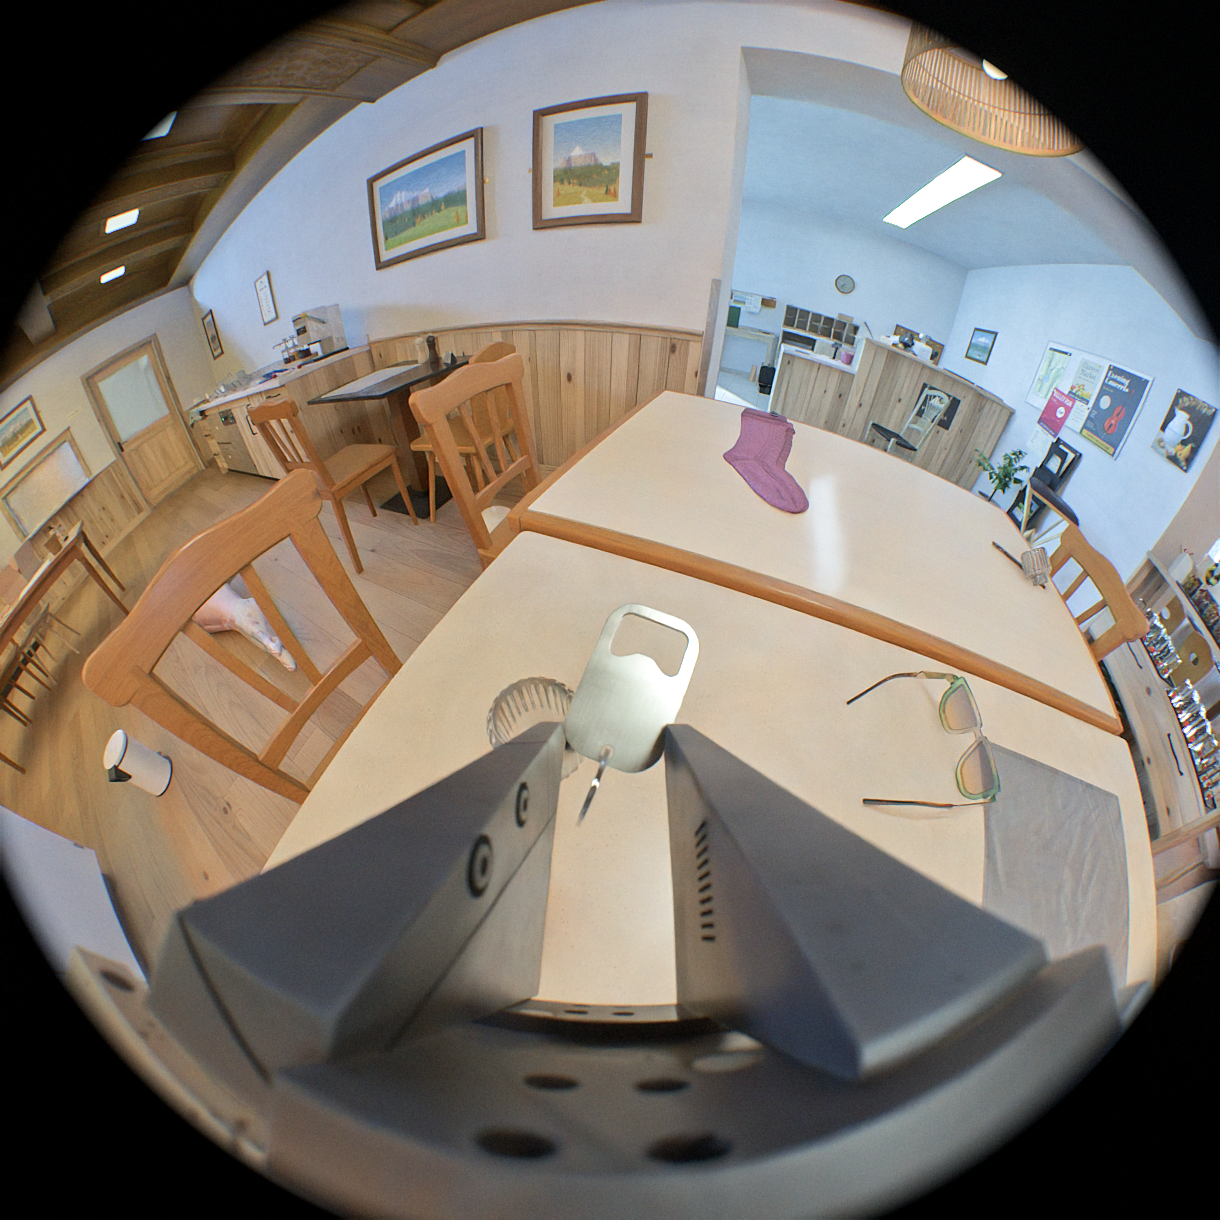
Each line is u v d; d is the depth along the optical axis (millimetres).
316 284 1418
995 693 317
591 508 503
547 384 1622
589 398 1609
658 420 771
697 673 344
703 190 770
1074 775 215
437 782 51
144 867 433
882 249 2468
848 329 3498
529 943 51
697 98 459
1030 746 259
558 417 1742
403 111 532
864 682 336
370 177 828
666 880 221
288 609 1333
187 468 2672
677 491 546
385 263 1256
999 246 1089
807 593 406
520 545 464
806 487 594
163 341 1534
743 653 361
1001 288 1534
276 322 1712
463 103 540
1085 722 262
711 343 1237
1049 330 1095
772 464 621
